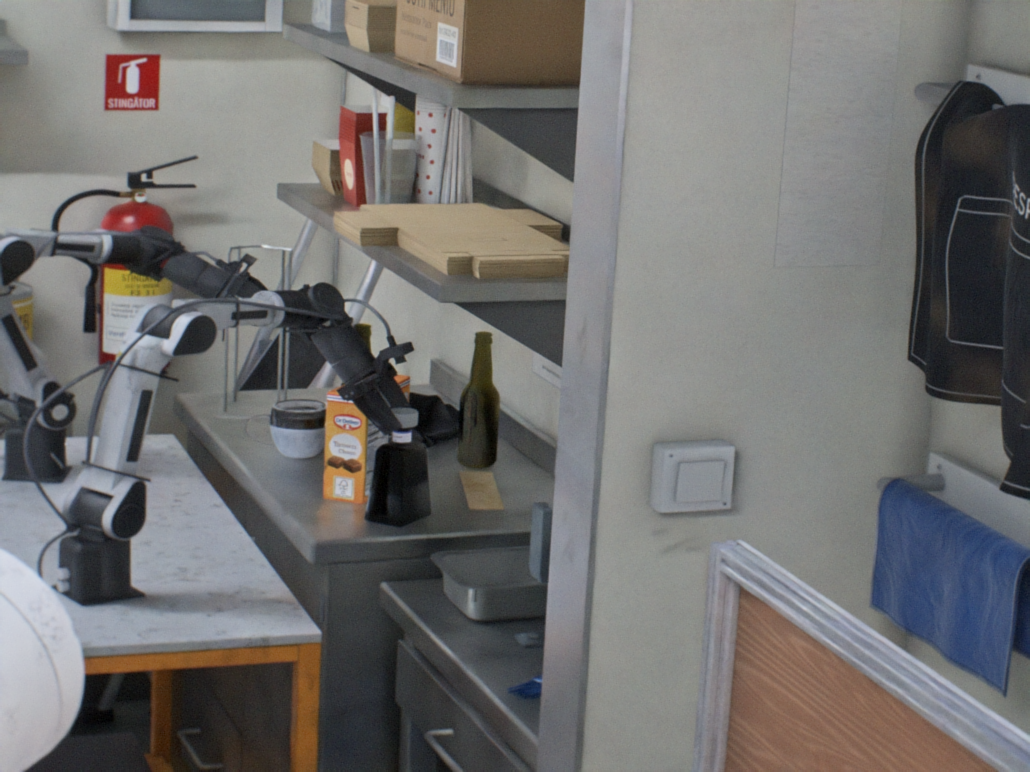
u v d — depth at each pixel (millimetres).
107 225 4570
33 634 948
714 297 2603
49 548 3403
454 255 3416
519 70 3353
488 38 3326
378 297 4620
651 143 2535
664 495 2601
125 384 3194
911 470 2744
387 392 3474
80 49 4580
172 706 4286
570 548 2660
